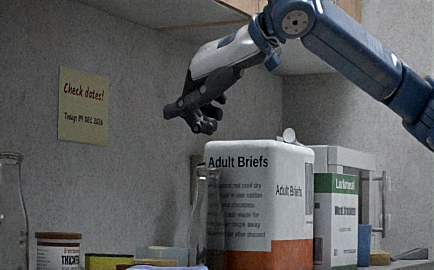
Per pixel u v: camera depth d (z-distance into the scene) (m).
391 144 2.921
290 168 1.859
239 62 1.588
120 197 2.204
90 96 2.092
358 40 1.618
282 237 1.813
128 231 2.233
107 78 2.156
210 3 2.041
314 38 1.578
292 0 1.510
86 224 2.072
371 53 1.640
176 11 2.127
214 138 2.660
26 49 1.884
